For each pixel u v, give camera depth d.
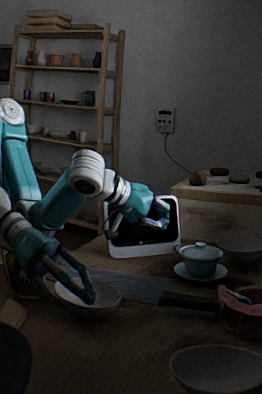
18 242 0.393
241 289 0.650
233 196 1.597
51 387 0.330
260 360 0.396
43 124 3.465
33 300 0.503
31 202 0.761
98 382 0.343
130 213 0.703
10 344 0.279
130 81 3.417
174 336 0.517
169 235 0.954
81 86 3.461
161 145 3.329
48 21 3.204
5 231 0.400
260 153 3.243
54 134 3.148
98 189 0.653
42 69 3.319
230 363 0.410
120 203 0.689
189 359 0.397
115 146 3.309
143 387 0.347
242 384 0.368
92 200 3.336
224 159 3.265
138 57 3.434
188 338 0.518
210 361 0.409
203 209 1.417
